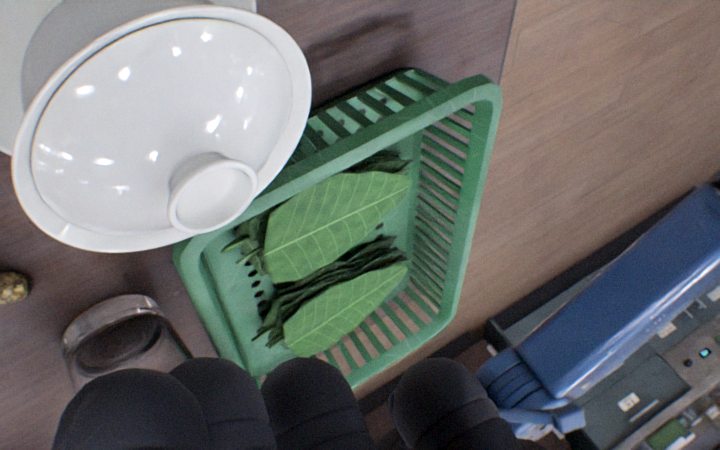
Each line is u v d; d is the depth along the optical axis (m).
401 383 0.148
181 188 0.201
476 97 0.352
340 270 0.490
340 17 0.337
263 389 0.136
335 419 0.130
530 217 2.786
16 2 0.228
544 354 0.713
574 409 0.623
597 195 3.062
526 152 2.325
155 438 0.074
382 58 0.377
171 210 0.205
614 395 3.211
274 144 0.244
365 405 3.210
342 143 0.329
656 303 0.679
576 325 0.707
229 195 0.224
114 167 0.203
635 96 2.509
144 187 0.212
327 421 0.129
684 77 2.647
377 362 0.575
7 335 0.365
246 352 0.526
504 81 1.914
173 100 0.199
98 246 0.240
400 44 0.377
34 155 0.199
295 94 0.245
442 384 0.143
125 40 0.189
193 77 0.200
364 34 0.355
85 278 0.368
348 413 0.132
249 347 0.527
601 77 2.239
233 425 0.106
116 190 0.210
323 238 0.422
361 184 0.402
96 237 0.239
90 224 0.226
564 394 0.702
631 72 2.342
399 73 0.379
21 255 0.330
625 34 2.122
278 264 0.413
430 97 0.345
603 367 0.708
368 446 0.130
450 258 0.510
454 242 0.491
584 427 3.130
